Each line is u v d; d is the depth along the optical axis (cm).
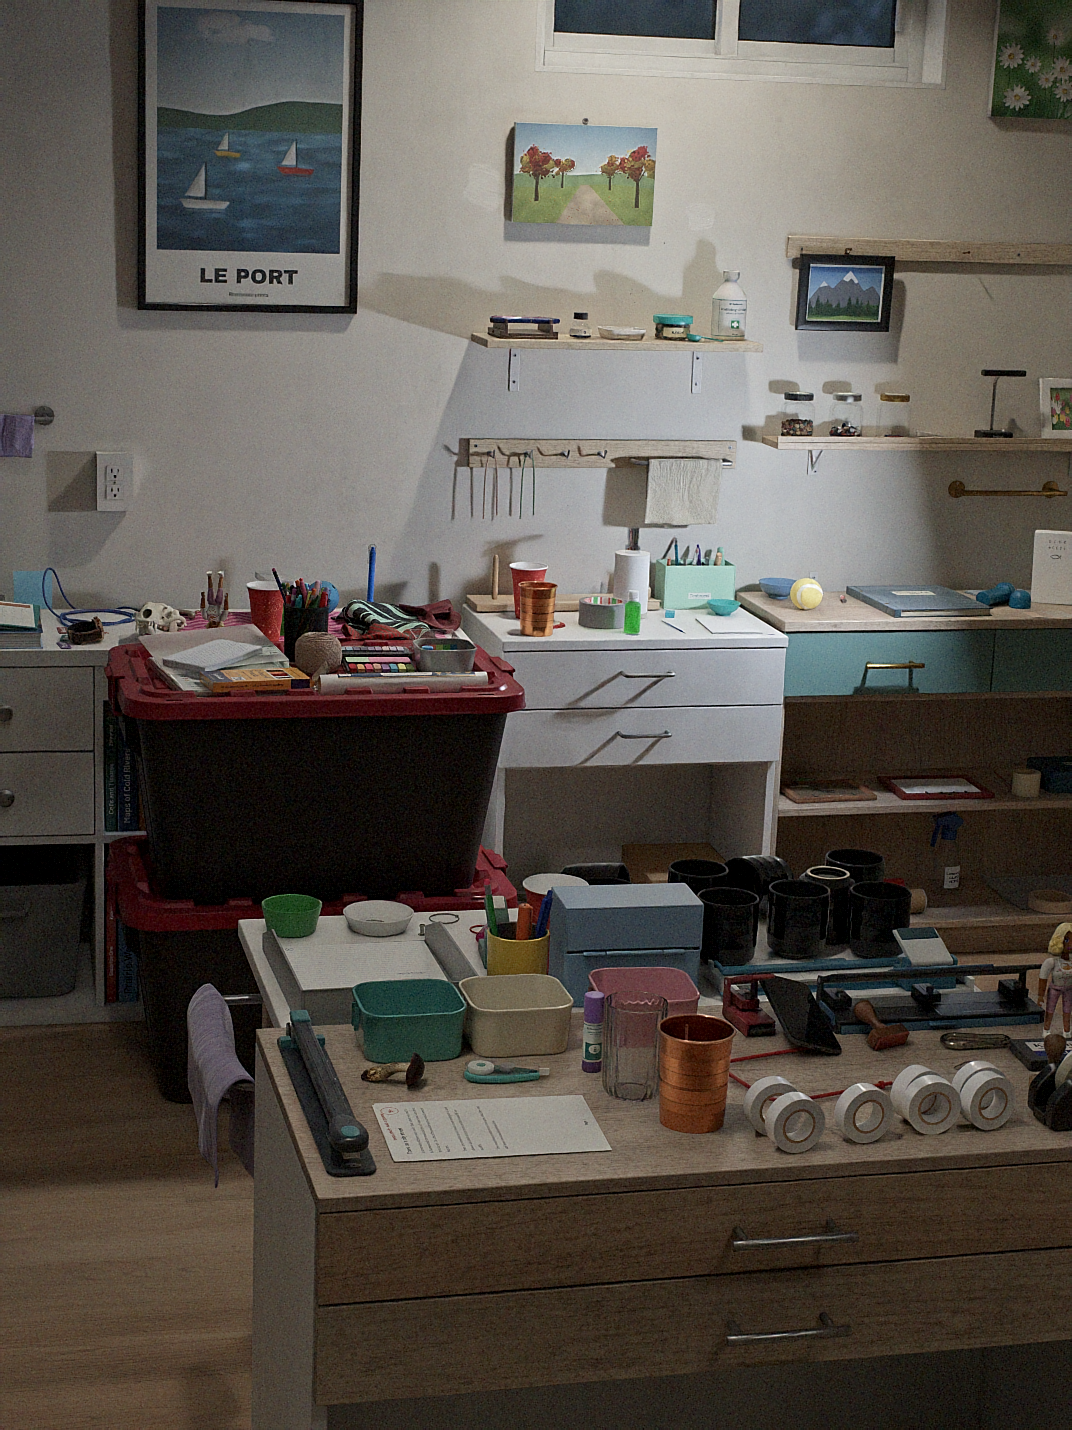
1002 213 529.0
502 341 494.1
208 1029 292.6
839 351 527.6
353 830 431.6
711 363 521.3
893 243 523.4
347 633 467.5
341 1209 227.1
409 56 491.0
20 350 486.5
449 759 431.5
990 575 548.7
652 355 517.8
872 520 538.7
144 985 443.0
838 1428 297.6
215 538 504.8
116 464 493.1
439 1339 232.8
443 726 428.3
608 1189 233.3
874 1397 297.8
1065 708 558.9
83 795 465.5
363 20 485.3
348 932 306.6
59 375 489.5
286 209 491.5
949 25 516.2
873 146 518.5
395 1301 231.0
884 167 520.2
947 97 519.8
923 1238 243.0
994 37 518.3
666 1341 238.8
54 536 496.8
